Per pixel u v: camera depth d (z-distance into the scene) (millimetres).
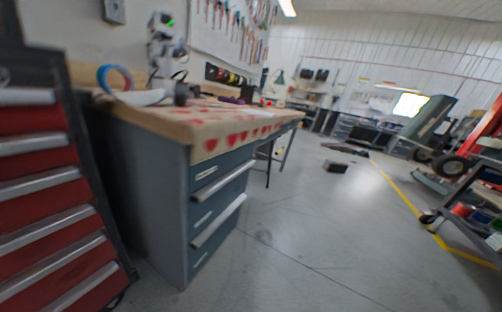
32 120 226
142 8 634
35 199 261
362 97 4959
